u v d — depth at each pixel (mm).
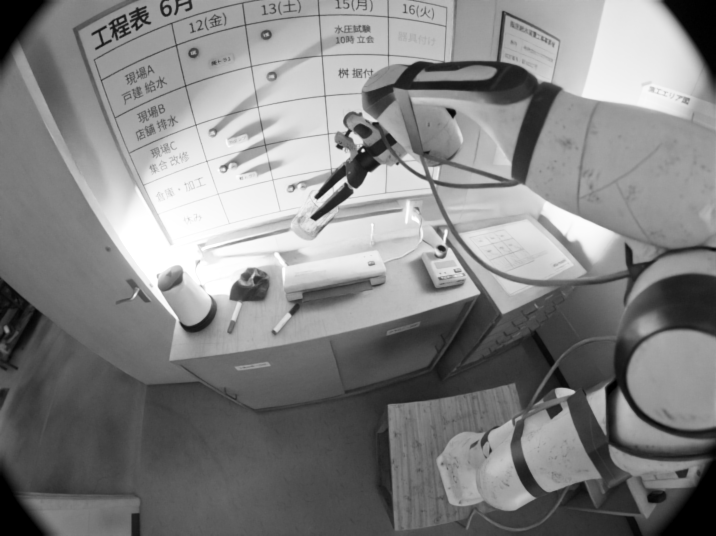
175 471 917
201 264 938
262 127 634
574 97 105
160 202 677
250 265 978
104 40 246
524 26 465
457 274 840
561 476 148
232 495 883
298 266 851
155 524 625
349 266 842
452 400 615
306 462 1081
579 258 1047
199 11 314
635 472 73
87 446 833
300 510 864
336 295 805
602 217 115
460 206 1098
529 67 596
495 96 138
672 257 71
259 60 479
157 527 615
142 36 295
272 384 975
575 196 128
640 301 77
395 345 1008
